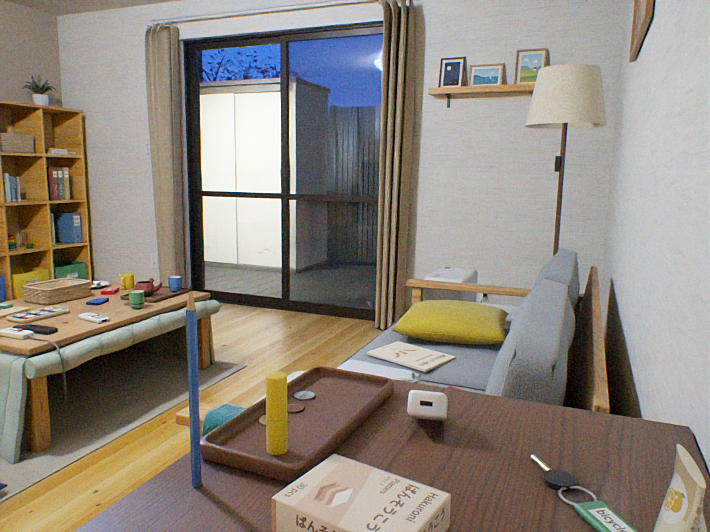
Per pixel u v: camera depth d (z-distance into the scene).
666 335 0.769
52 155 4.369
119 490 1.852
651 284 0.977
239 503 0.420
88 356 2.176
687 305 0.637
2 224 4.056
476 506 0.421
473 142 3.526
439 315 2.153
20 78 4.419
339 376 0.660
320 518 0.361
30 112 4.286
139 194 4.606
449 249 3.682
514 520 0.404
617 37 3.145
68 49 4.676
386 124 3.644
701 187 0.612
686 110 0.752
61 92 4.767
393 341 2.186
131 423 2.329
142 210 4.617
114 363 3.044
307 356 3.221
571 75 2.324
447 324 2.108
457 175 3.593
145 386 2.728
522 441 0.524
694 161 0.665
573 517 0.409
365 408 0.557
